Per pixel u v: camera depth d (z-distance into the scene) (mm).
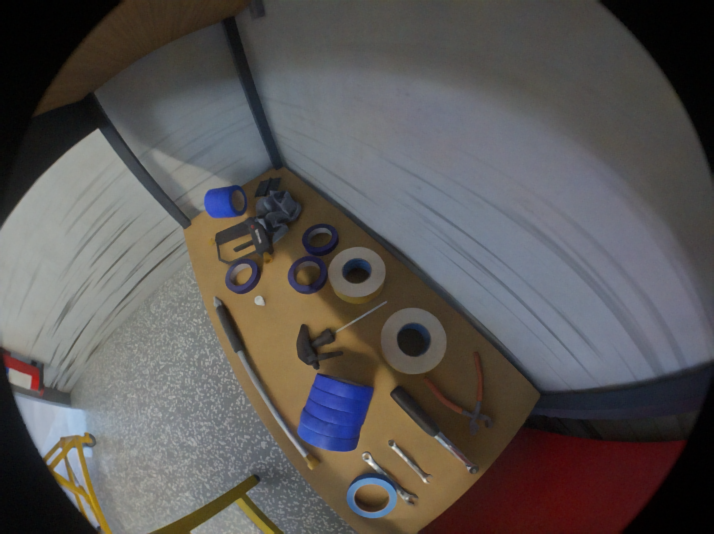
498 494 287
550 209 195
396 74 228
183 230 709
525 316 333
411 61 196
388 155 369
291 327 499
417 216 425
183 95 417
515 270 299
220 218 717
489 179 244
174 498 352
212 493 400
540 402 354
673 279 75
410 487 310
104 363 601
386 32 178
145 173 455
